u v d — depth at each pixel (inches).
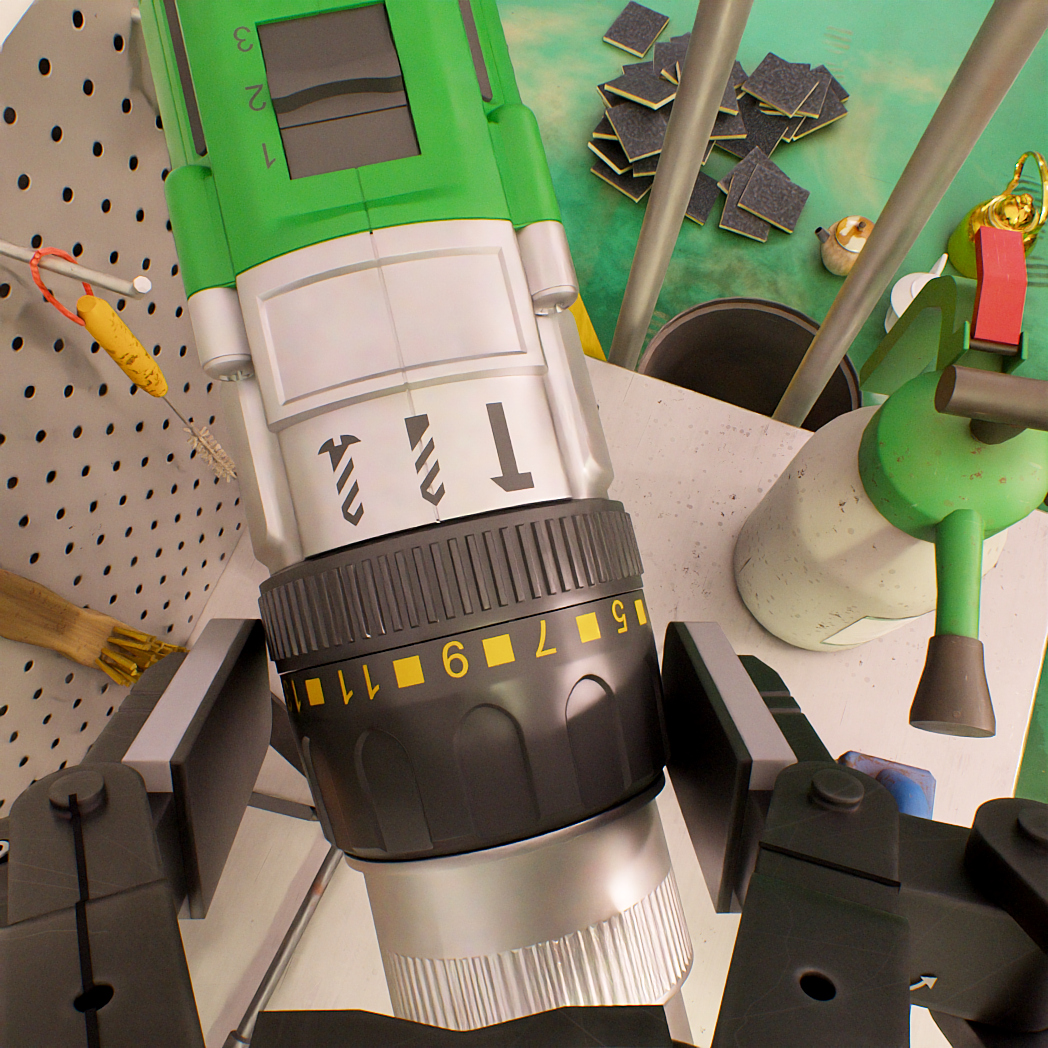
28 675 18.06
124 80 14.63
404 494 4.21
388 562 4.19
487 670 4.14
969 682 14.68
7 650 17.11
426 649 4.15
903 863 3.42
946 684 14.75
